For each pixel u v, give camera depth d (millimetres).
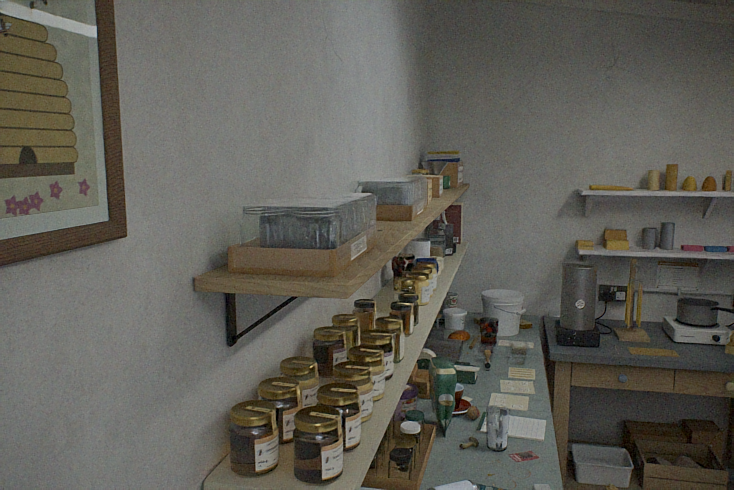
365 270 975
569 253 3382
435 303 2081
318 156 1518
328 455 945
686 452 3170
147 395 820
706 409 3343
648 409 3410
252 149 1128
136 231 784
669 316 3167
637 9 3085
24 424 609
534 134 3331
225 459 1035
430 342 2916
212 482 965
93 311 707
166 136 845
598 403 3466
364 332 1408
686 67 3125
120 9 737
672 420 3391
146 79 794
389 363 1379
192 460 945
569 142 3299
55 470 653
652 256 3101
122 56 744
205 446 985
